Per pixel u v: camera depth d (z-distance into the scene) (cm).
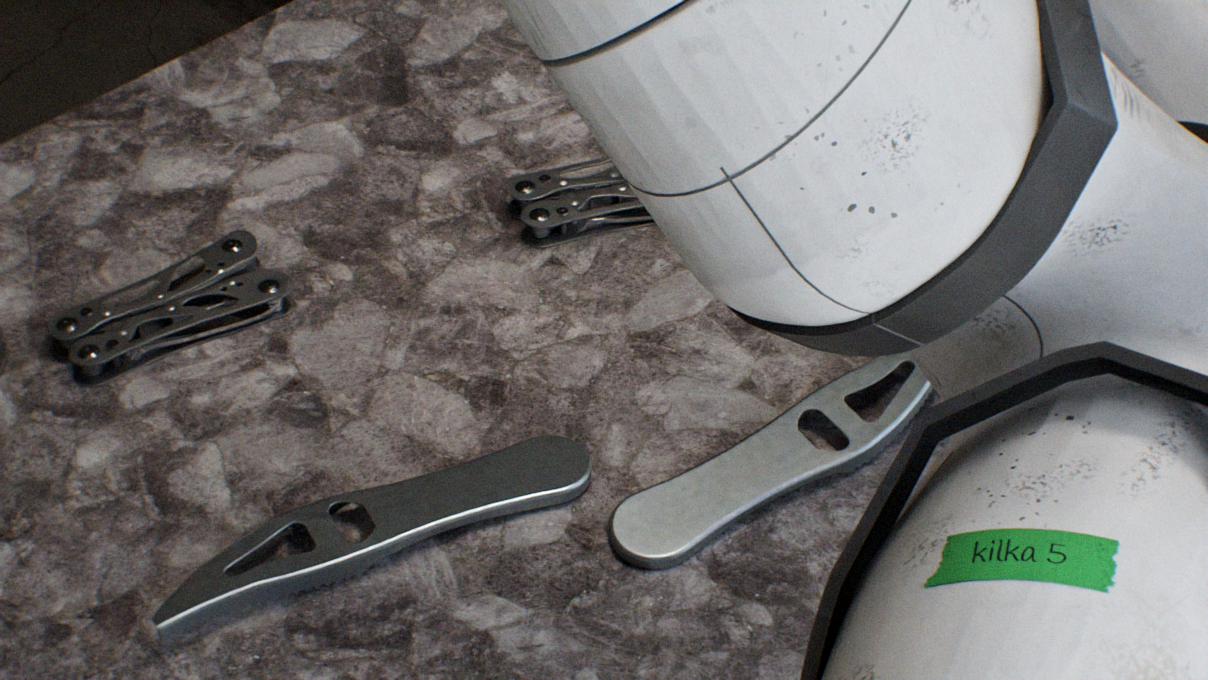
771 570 110.1
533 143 131.6
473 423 116.7
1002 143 57.4
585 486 113.2
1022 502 59.8
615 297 122.9
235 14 286.3
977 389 61.8
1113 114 58.5
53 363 119.7
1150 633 57.4
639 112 57.9
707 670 106.1
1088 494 59.6
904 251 57.9
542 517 112.4
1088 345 61.2
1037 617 57.3
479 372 119.1
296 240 126.0
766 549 111.0
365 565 109.6
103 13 286.5
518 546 111.2
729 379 118.8
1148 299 62.8
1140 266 62.2
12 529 112.0
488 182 129.3
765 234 58.3
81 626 107.9
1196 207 61.7
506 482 112.6
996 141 57.4
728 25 55.8
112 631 107.7
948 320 60.2
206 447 115.6
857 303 59.3
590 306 122.5
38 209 127.8
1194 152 62.4
